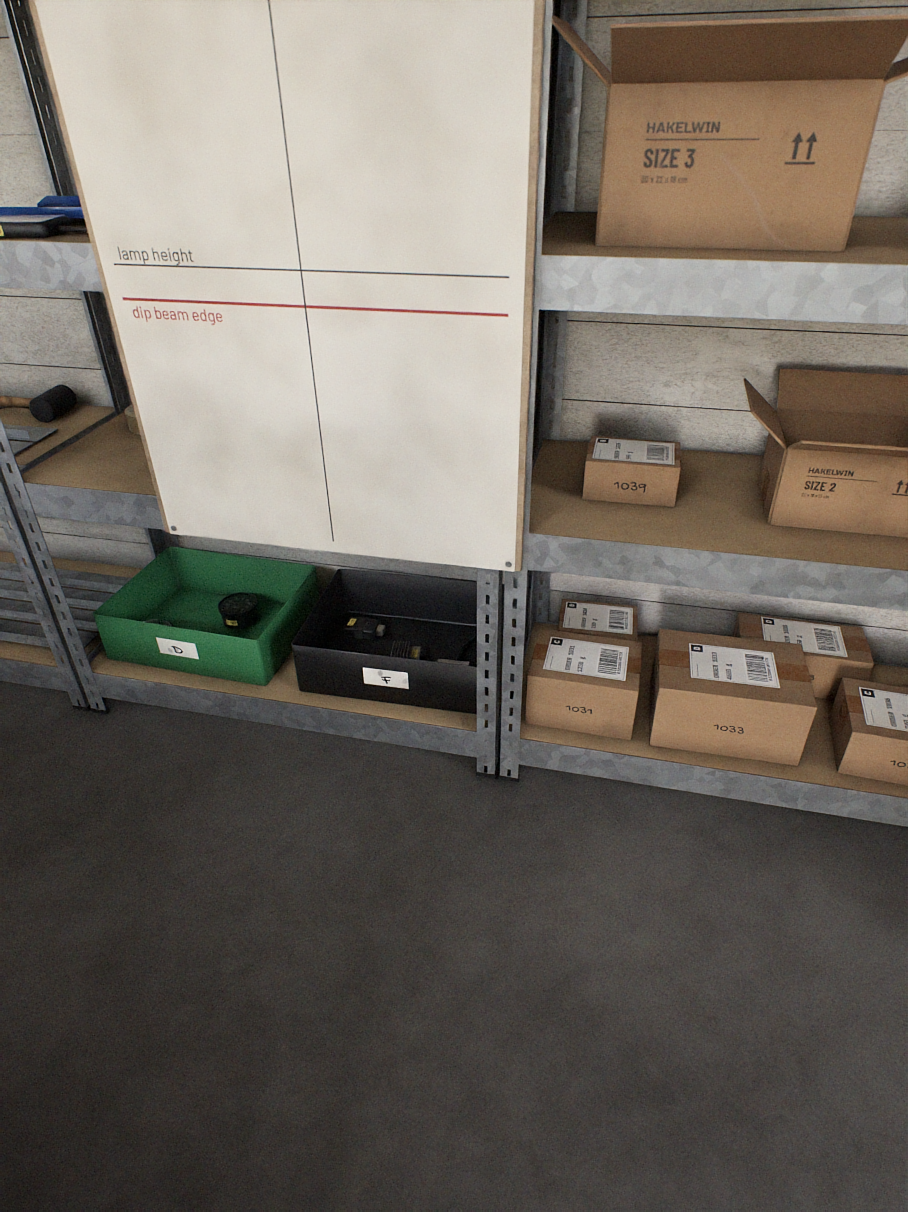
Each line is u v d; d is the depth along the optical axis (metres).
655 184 0.963
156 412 1.198
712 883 1.312
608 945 1.222
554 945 1.223
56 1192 0.961
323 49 0.877
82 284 1.139
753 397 1.192
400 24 0.847
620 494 1.268
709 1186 0.955
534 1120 1.019
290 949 1.225
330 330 1.059
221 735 1.629
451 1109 1.031
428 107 0.885
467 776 1.522
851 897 1.286
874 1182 0.956
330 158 0.939
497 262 0.960
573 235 1.086
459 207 0.936
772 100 0.890
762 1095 1.039
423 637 1.707
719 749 1.394
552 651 1.468
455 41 0.844
